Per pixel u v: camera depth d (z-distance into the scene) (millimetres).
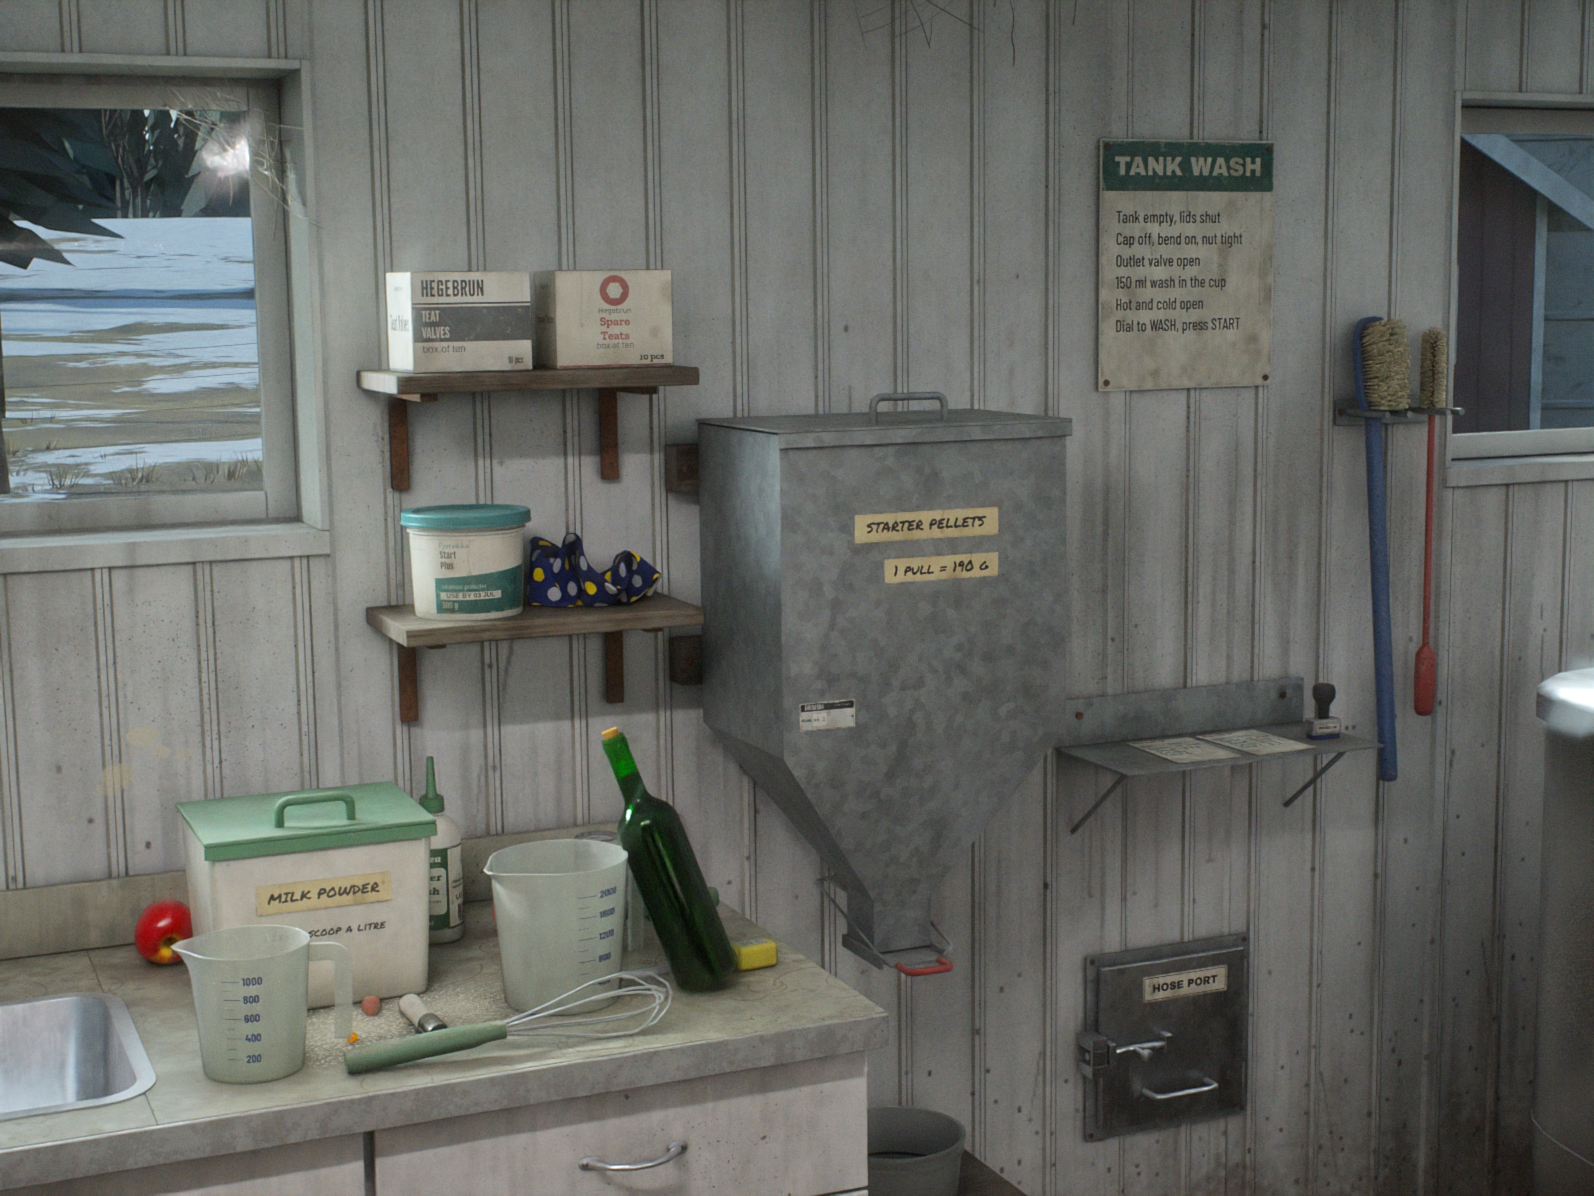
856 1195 2518
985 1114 3322
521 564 2764
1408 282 3441
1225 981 3438
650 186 2932
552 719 2974
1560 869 3033
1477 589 3570
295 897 2476
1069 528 3255
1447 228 3455
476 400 2875
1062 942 3339
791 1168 2481
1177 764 3160
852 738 2788
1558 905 3042
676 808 3061
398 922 2530
